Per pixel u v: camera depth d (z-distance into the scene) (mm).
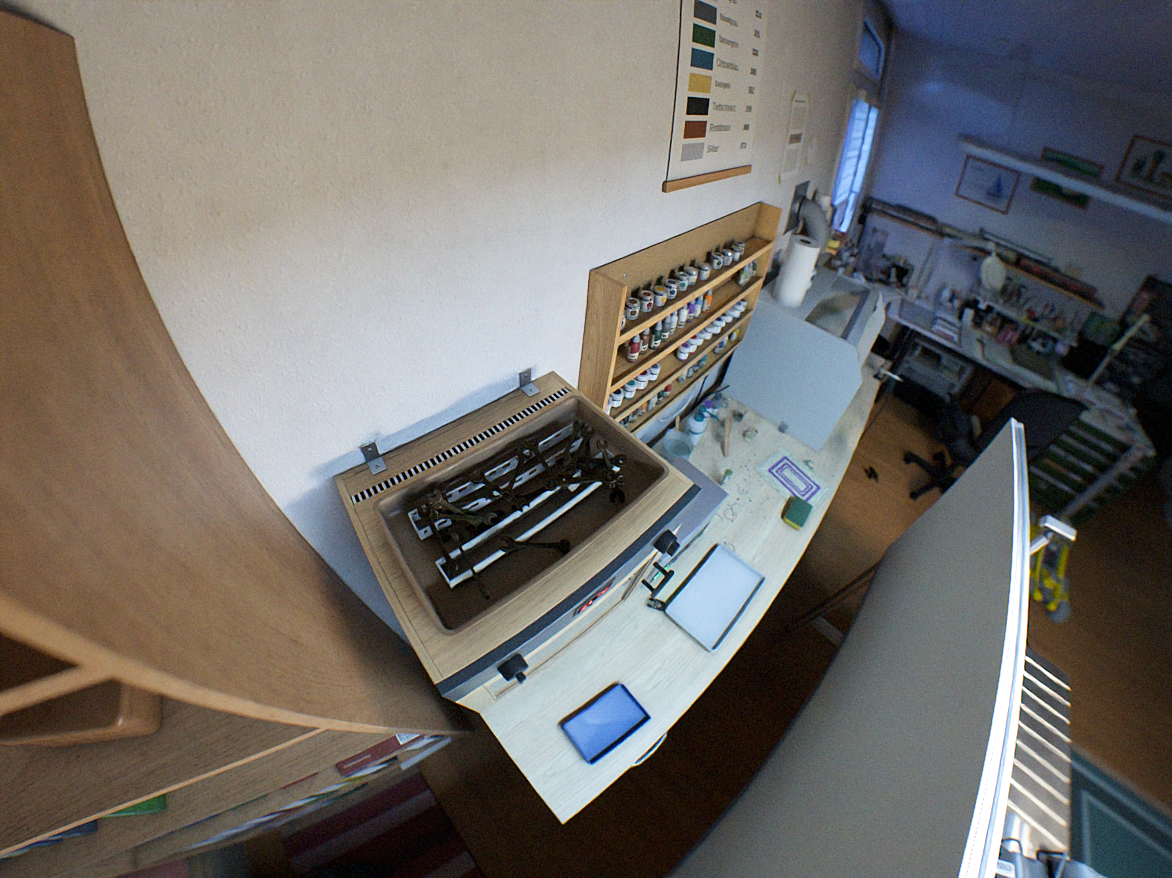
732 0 640
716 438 1260
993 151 1248
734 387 1410
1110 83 764
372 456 563
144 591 121
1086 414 946
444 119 429
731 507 1015
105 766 127
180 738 176
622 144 619
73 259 168
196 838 253
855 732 317
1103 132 896
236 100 295
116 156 245
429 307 524
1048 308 1410
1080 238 1154
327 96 344
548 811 699
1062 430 837
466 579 402
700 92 686
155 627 113
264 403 428
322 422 490
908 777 171
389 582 400
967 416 1455
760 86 832
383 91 375
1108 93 789
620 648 707
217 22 254
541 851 577
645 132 641
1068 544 769
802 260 1102
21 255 115
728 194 929
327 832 575
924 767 165
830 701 456
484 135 468
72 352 146
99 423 152
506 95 461
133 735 156
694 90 672
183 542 187
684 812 636
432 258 497
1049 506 1091
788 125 1044
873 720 307
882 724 283
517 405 675
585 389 813
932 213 2086
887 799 166
